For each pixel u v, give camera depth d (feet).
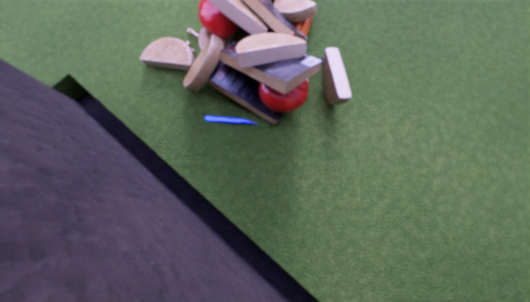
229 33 1.701
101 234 0.634
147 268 0.656
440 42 1.879
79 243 0.543
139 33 1.946
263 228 1.470
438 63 1.820
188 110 1.725
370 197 1.519
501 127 1.653
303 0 1.767
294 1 1.802
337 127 1.669
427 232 1.450
